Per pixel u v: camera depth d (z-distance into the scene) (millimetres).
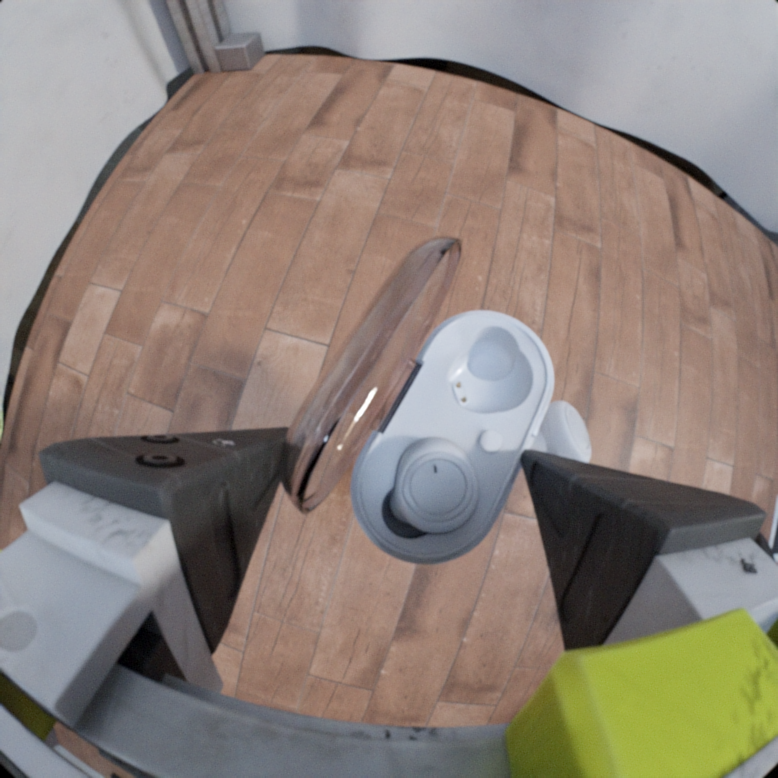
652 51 176
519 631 193
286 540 201
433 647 190
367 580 198
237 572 59
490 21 232
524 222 250
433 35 264
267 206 244
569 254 246
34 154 162
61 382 212
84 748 136
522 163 263
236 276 232
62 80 149
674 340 237
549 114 281
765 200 248
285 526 202
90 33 135
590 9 166
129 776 136
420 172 255
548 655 189
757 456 221
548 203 255
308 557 199
